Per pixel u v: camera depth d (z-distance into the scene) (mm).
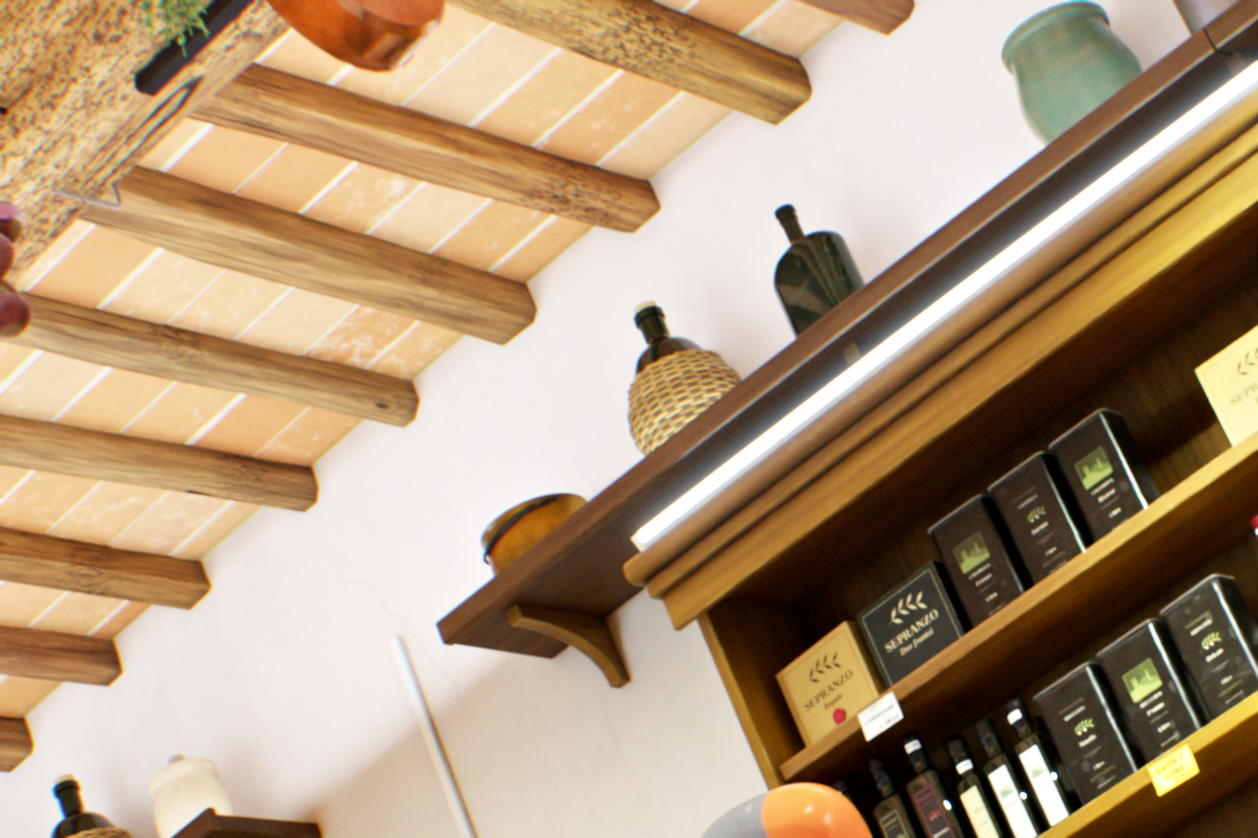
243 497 5760
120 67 4067
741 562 4954
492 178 5217
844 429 4857
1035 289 4704
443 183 5170
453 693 5664
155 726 6064
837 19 5336
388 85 4977
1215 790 4774
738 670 5033
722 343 5421
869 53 5320
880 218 5275
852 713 4984
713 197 5463
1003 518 4856
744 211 5425
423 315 5479
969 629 4908
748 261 5409
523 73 5102
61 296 5089
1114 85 4843
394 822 5710
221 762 5958
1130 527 4682
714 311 5437
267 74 4793
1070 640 4930
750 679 5046
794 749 5037
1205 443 4904
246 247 5074
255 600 5949
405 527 5763
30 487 5549
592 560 5284
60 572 5716
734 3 5178
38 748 6241
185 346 5303
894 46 5295
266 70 4795
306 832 5769
